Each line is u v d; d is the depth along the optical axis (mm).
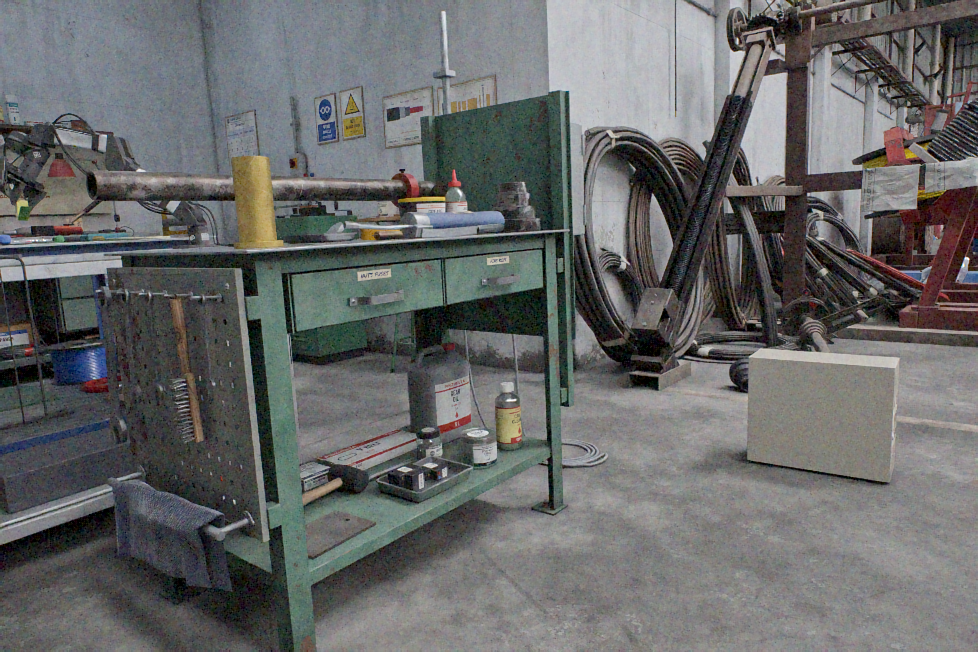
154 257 1374
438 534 1831
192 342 1235
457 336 4106
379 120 4254
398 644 1354
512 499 2041
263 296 1149
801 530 1756
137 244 2288
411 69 4016
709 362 3793
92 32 4754
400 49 4048
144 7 5019
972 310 4150
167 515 1223
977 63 19048
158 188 1360
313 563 1298
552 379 1882
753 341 4366
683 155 4639
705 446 2428
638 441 2516
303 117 4735
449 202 1772
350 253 1297
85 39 4722
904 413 2703
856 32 4139
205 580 1179
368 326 4627
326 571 1300
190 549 1185
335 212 4668
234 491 1219
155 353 1258
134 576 1680
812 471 2149
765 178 6319
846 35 4175
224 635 1413
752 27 4373
